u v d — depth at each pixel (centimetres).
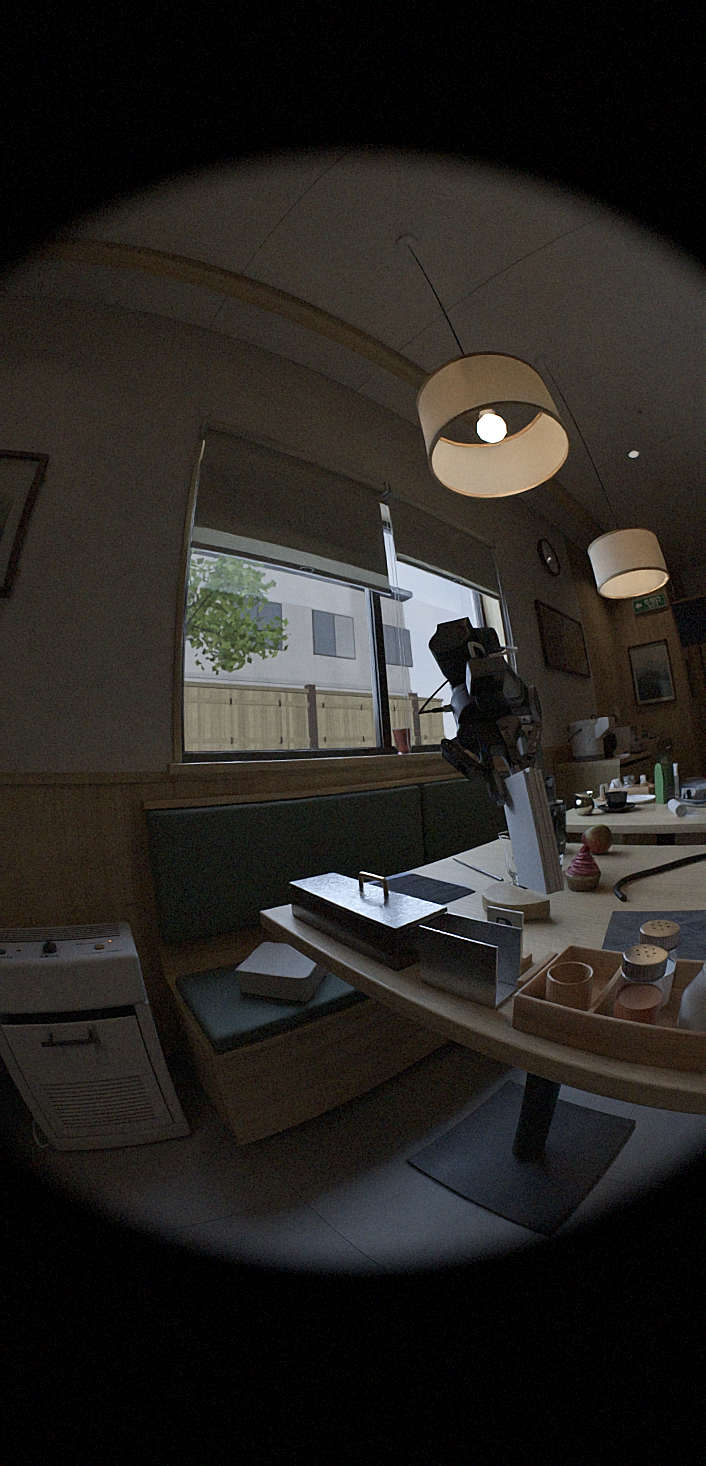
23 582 84.6
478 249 87.7
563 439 65.8
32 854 78.4
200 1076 71.3
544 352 143.0
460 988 34.5
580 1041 22.3
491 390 55.9
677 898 45.2
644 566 116.1
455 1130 60.9
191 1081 81.1
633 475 235.0
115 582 101.6
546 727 241.6
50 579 89.6
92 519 97.9
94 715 94.6
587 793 129.8
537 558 278.5
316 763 131.7
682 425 169.2
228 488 125.8
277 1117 61.3
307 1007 71.3
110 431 101.4
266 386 144.4
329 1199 41.4
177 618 111.6
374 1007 82.7
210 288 99.4
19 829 77.5
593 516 300.3
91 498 97.7
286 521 139.1
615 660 370.5
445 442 84.8
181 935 91.1
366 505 167.4
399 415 200.9
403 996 36.3
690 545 324.9
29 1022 52.2
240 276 99.3
